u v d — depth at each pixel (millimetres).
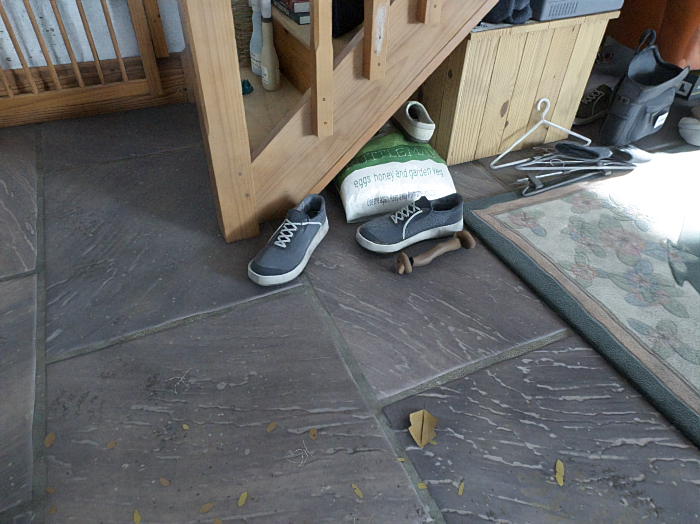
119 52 1724
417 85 1323
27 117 1784
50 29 1676
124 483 849
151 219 1398
